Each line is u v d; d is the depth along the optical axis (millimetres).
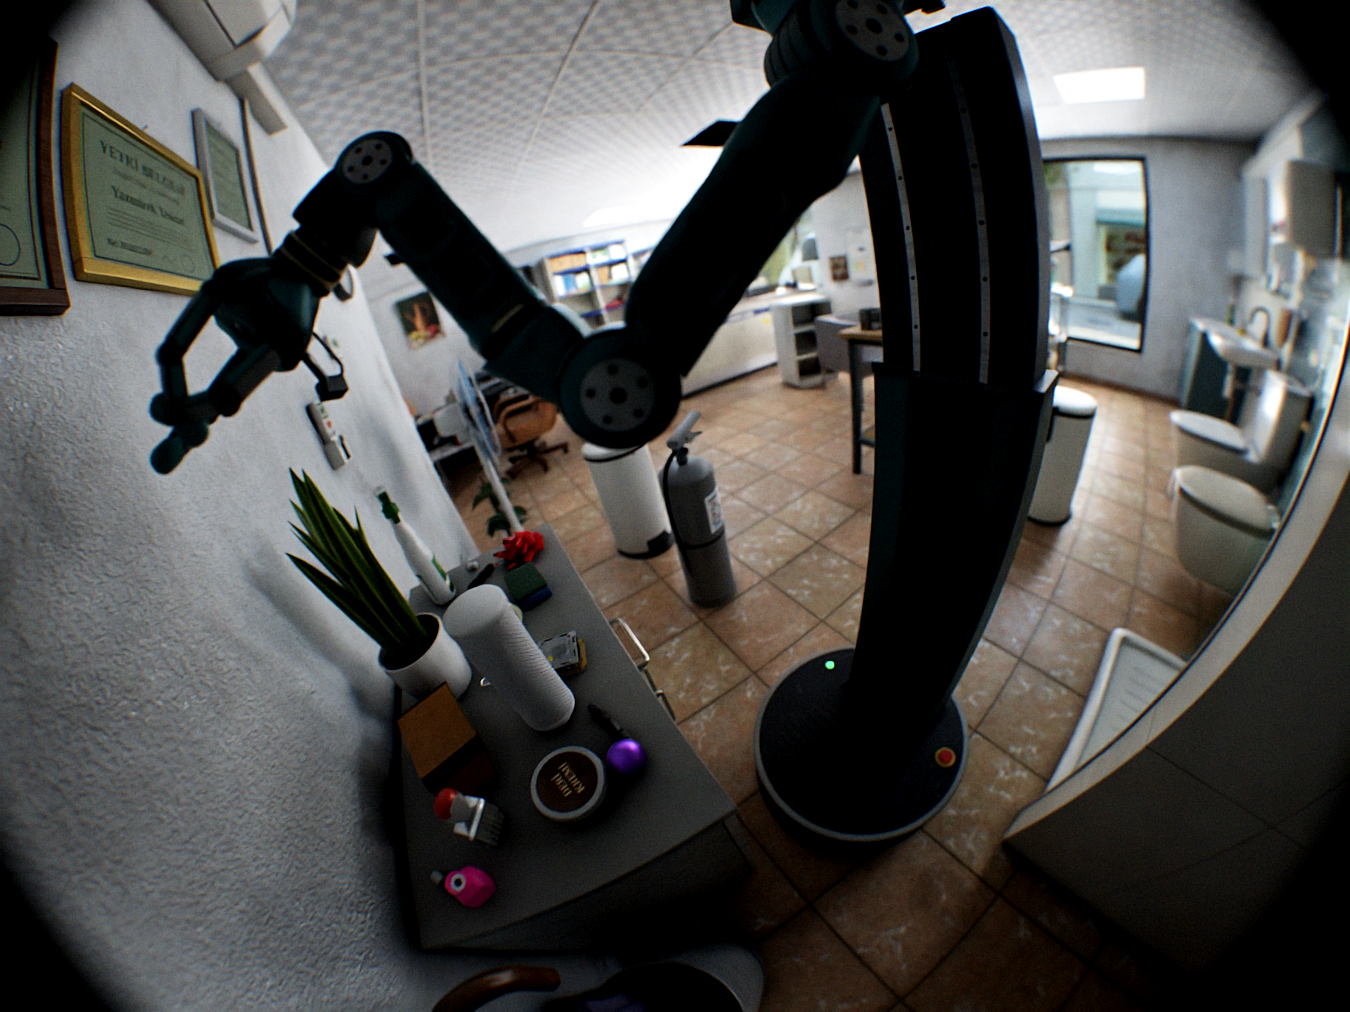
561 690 416
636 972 289
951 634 503
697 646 1379
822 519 1850
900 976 328
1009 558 423
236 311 148
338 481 661
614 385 255
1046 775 568
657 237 5369
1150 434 1480
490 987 112
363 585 390
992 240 260
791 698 865
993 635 1009
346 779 290
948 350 364
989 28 125
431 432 3583
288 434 501
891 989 309
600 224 4529
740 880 614
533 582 656
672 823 299
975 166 229
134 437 162
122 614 112
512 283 235
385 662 447
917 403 433
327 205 168
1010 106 165
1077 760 520
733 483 2371
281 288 162
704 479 1277
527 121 1422
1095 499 1290
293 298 173
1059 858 337
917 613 562
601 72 1148
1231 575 458
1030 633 946
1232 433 645
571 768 339
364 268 2611
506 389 3621
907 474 492
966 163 237
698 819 298
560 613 617
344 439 698
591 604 622
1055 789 430
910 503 506
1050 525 1294
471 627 322
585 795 310
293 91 506
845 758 685
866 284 4290
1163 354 1581
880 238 372
